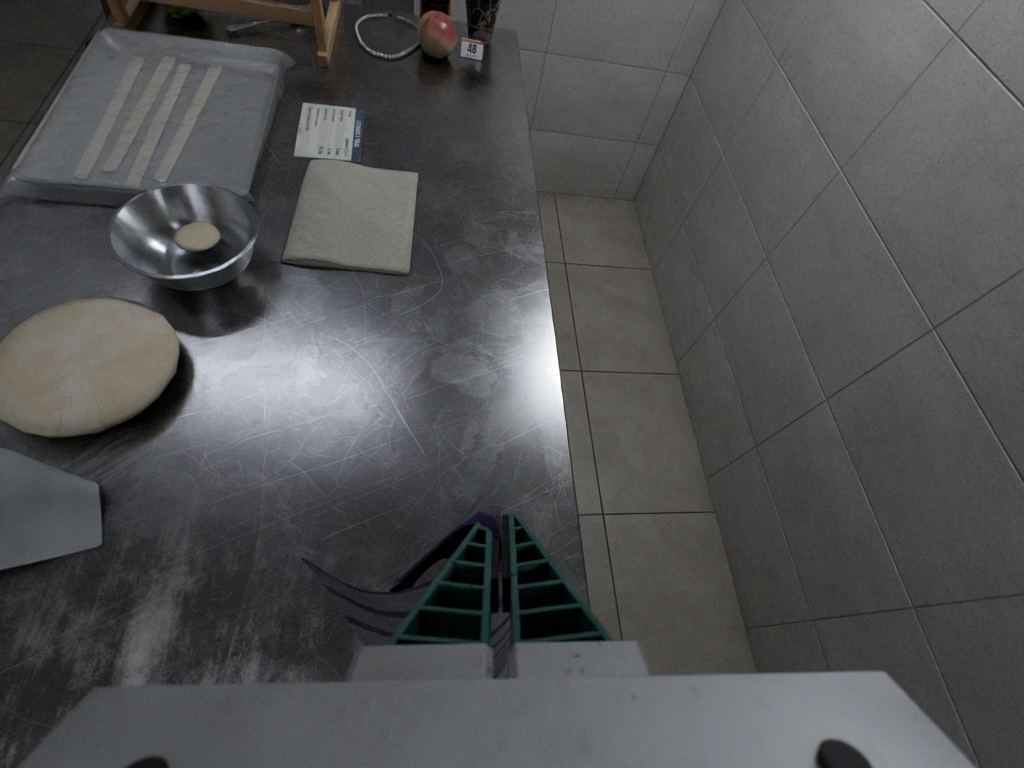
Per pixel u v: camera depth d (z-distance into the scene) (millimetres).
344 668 483
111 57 854
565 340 1829
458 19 1606
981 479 833
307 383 624
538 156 2062
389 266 732
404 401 635
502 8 1587
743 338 1470
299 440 586
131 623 471
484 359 688
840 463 1116
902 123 989
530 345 713
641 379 1802
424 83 983
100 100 799
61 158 727
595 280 2006
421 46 1010
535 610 108
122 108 799
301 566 521
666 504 1576
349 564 530
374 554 539
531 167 912
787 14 1320
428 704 72
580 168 2127
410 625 104
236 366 619
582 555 578
